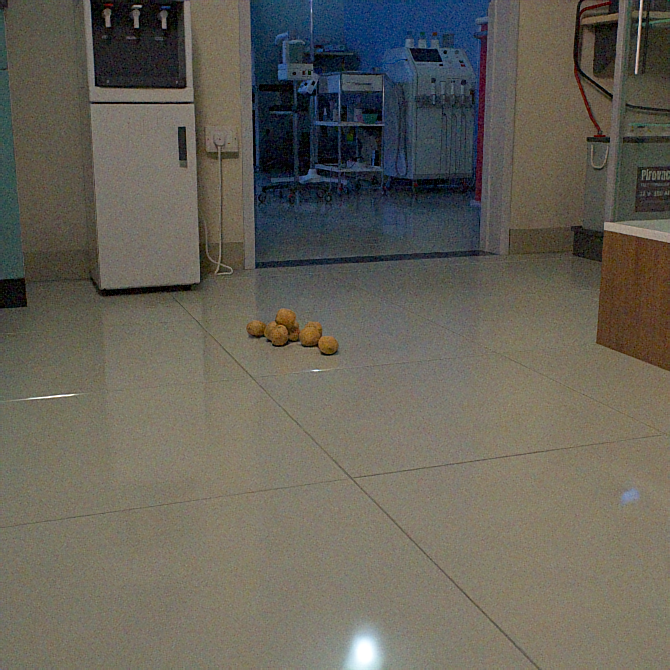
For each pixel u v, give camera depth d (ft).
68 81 9.888
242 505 4.431
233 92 10.511
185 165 9.303
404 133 20.507
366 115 20.203
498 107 11.858
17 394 6.155
